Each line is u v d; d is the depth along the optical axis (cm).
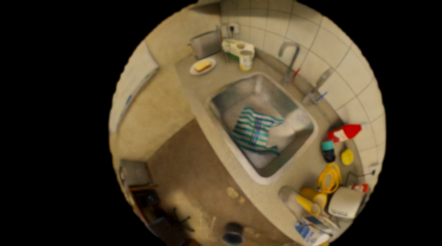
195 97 41.0
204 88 42.9
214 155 117.9
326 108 35.7
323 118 38.5
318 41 17.7
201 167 112.0
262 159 48.0
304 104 40.4
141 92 43.9
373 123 12.5
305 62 30.8
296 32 21.6
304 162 31.8
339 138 28.8
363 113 17.4
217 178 108.3
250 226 86.4
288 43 19.2
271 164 42.5
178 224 66.2
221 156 32.4
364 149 20.8
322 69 26.1
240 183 29.5
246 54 37.5
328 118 37.6
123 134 40.3
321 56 22.2
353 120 24.3
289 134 52.7
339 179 28.3
